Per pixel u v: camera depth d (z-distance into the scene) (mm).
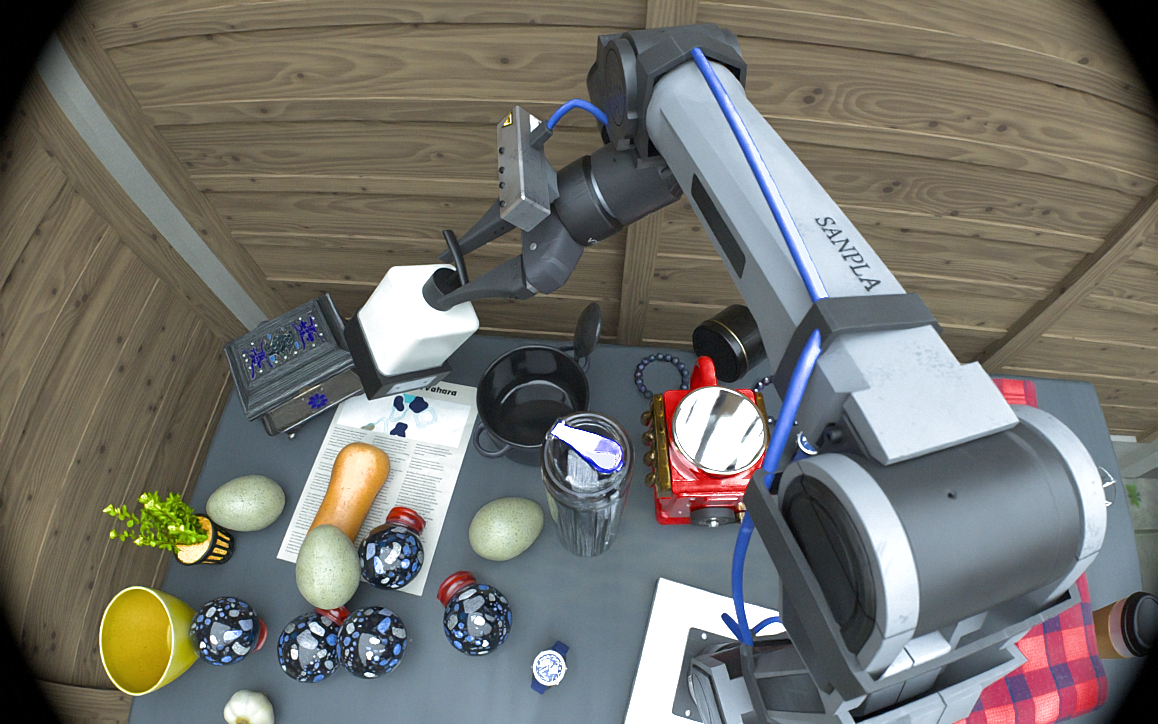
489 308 853
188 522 485
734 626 346
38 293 513
